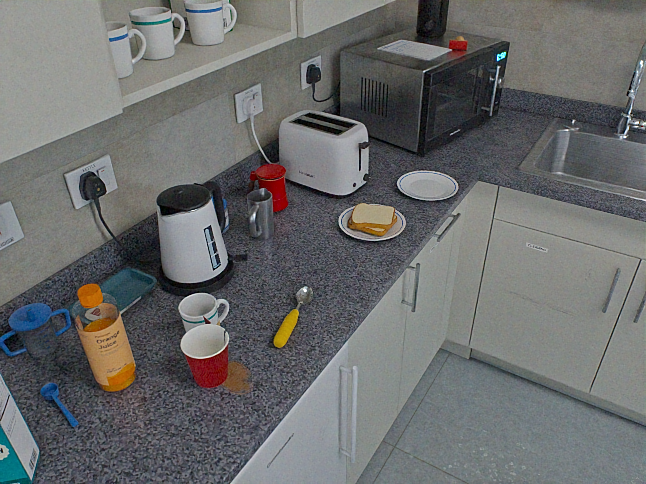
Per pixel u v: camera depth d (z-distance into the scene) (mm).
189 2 1131
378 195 1656
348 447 1560
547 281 1877
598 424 2036
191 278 1262
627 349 1842
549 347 2007
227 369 1066
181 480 897
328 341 1153
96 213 1291
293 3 1205
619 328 1819
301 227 1516
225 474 904
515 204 1799
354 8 1391
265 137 1774
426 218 1545
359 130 1588
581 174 2075
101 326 1018
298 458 1171
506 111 2195
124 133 1292
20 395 1046
